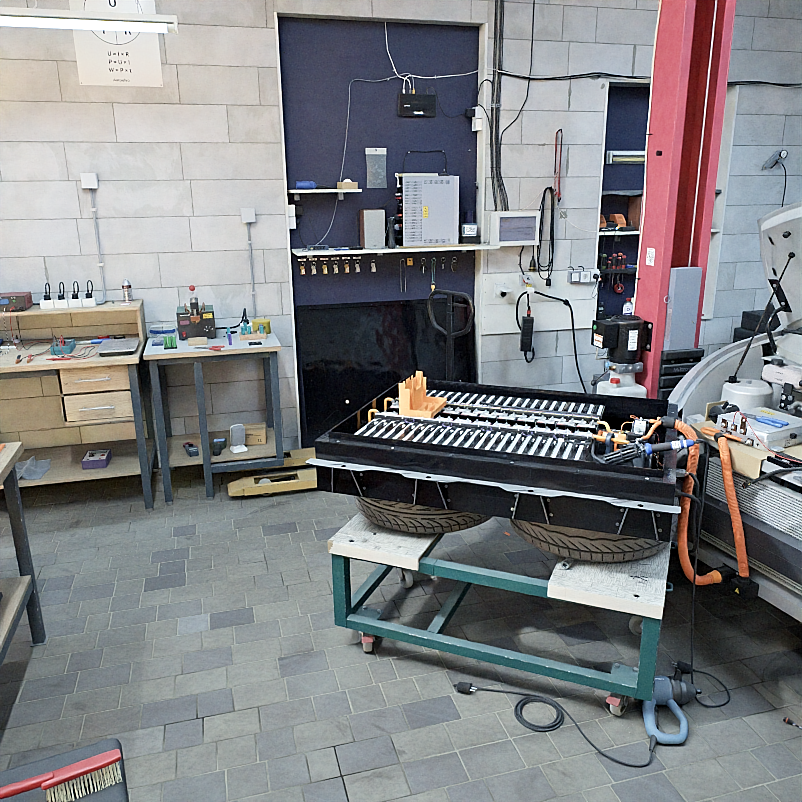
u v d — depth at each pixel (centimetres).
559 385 508.8
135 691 249.1
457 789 207.1
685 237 370.8
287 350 449.1
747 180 504.1
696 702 240.8
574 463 218.2
